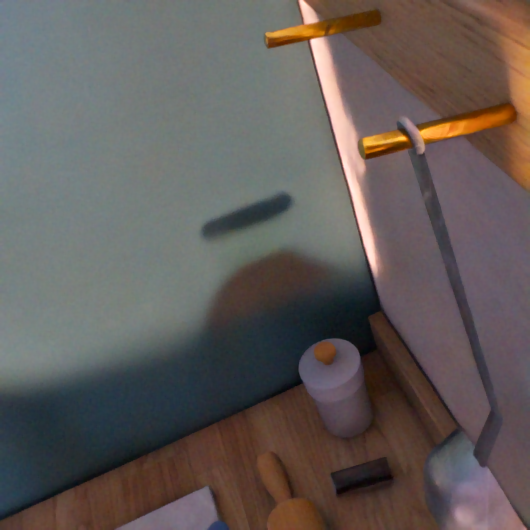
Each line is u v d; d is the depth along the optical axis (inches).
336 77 21.83
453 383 24.12
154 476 31.24
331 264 29.07
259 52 22.83
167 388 30.49
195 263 27.02
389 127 18.67
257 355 30.92
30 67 21.03
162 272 26.82
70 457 31.24
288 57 23.22
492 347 18.13
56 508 31.59
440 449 16.32
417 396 27.43
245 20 22.09
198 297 28.04
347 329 31.62
